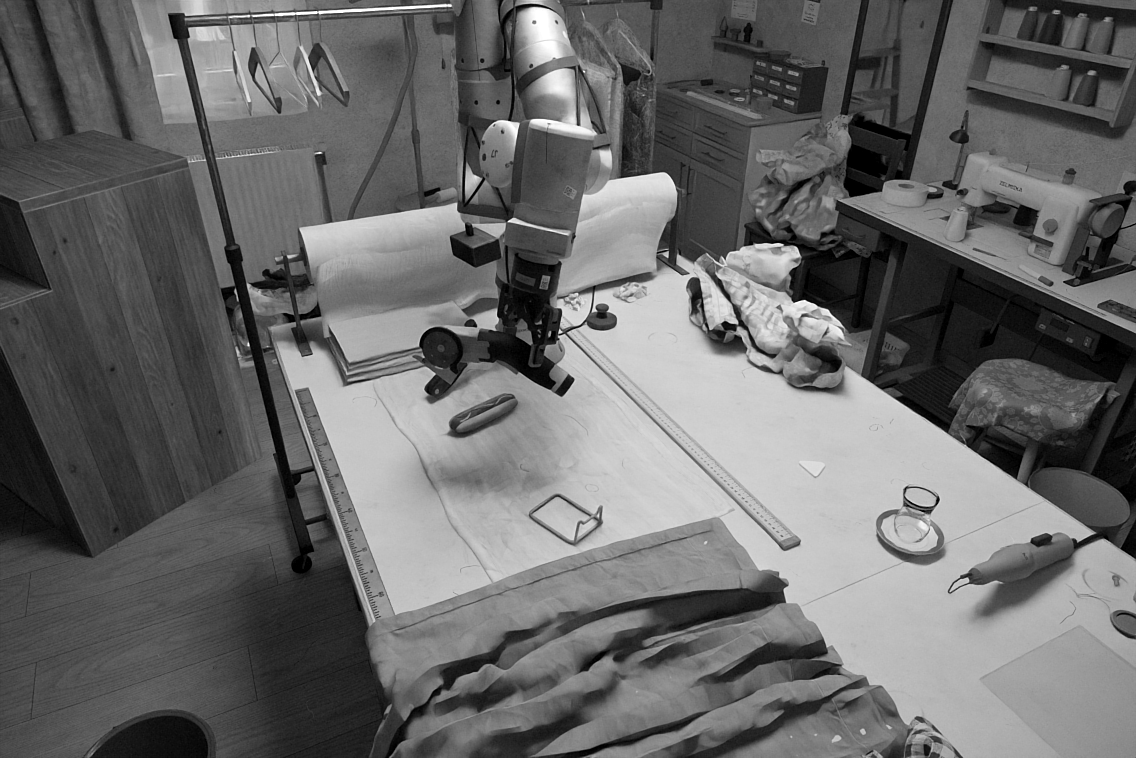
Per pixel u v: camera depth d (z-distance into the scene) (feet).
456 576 3.855
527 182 3.768
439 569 3.894
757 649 3.368
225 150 11.578
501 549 4.008
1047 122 9.178
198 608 7.426
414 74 12.252
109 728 6.371
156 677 6.781
